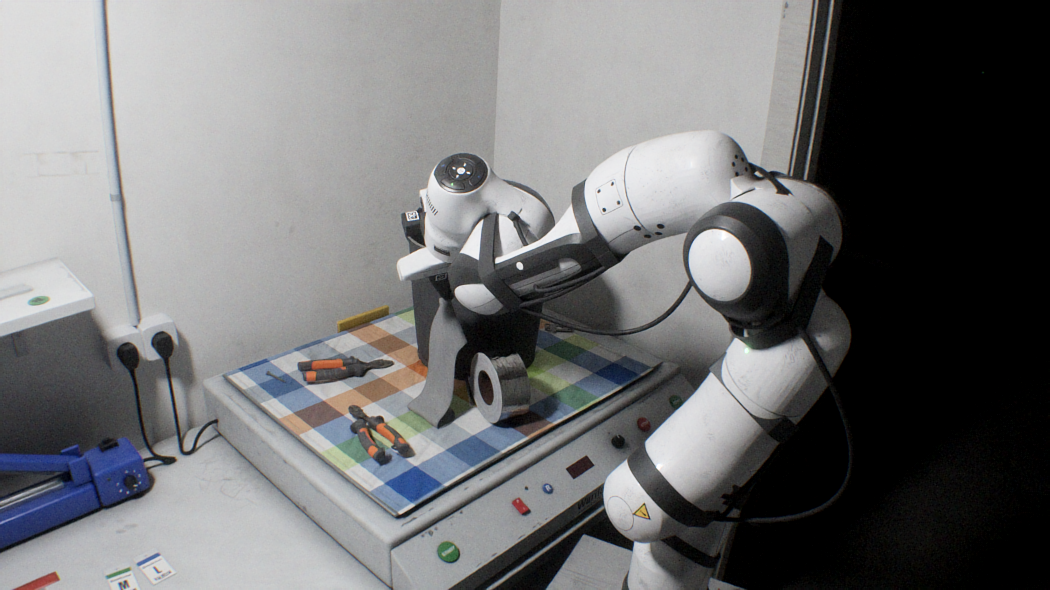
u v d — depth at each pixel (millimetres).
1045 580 2255
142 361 1332
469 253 967
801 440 3072
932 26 4668
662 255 1653
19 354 1175
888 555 2420
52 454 1281
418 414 1352
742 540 2499
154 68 1213
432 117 1732
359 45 1517
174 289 1386
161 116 1254
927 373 3673
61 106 1111
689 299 1635
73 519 1197
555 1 1655
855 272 4347
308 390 1415
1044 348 4018
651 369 1566
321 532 1243
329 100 1511
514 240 973
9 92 1036
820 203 727
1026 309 4569
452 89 1748
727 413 777
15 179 1090
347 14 1469
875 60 3910
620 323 1790
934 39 4791
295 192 1525
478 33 1748
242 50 1328
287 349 1638
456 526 1154
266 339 1587
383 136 1646
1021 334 4188
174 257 1365
